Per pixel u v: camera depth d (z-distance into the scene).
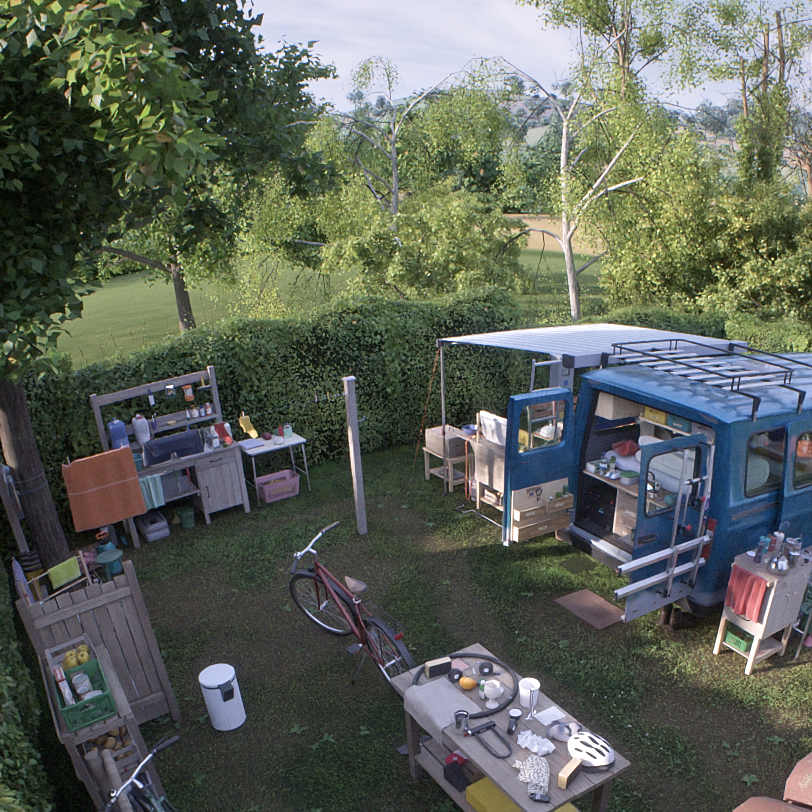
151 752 3.218
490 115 13.229
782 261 12.109
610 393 5.475
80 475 5.249
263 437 7.912
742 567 5.050
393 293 13.101
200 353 7.199
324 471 8.805
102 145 2.657
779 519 5.358
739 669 5.486
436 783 4.517
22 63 2.038
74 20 1.553
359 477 6.940
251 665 5.527
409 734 4.305
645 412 5.392
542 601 6.247
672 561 4.958
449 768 4.201
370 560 6.887
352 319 8.114
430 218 11.239
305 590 6.443
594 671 5.432
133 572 4.193
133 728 3.720
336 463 9.156
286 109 4.562
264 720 5.001
